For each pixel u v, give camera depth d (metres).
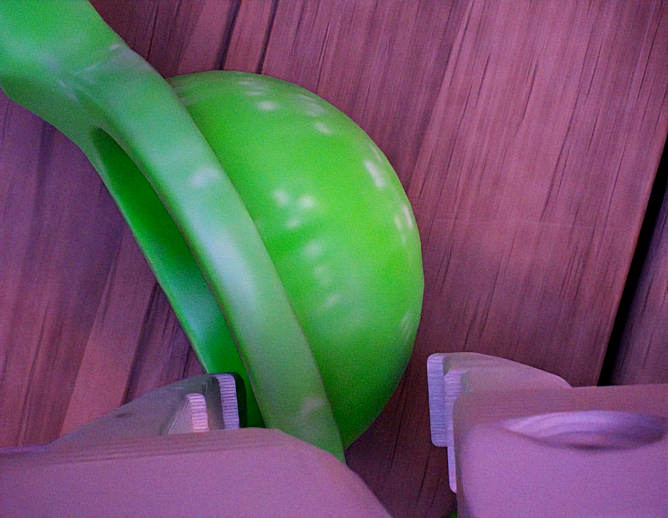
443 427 0.100
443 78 0.134
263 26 0.130
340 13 0.131
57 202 0.130
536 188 0.137
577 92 0.136
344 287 0.082
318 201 0.082
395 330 0.089
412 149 0.134
